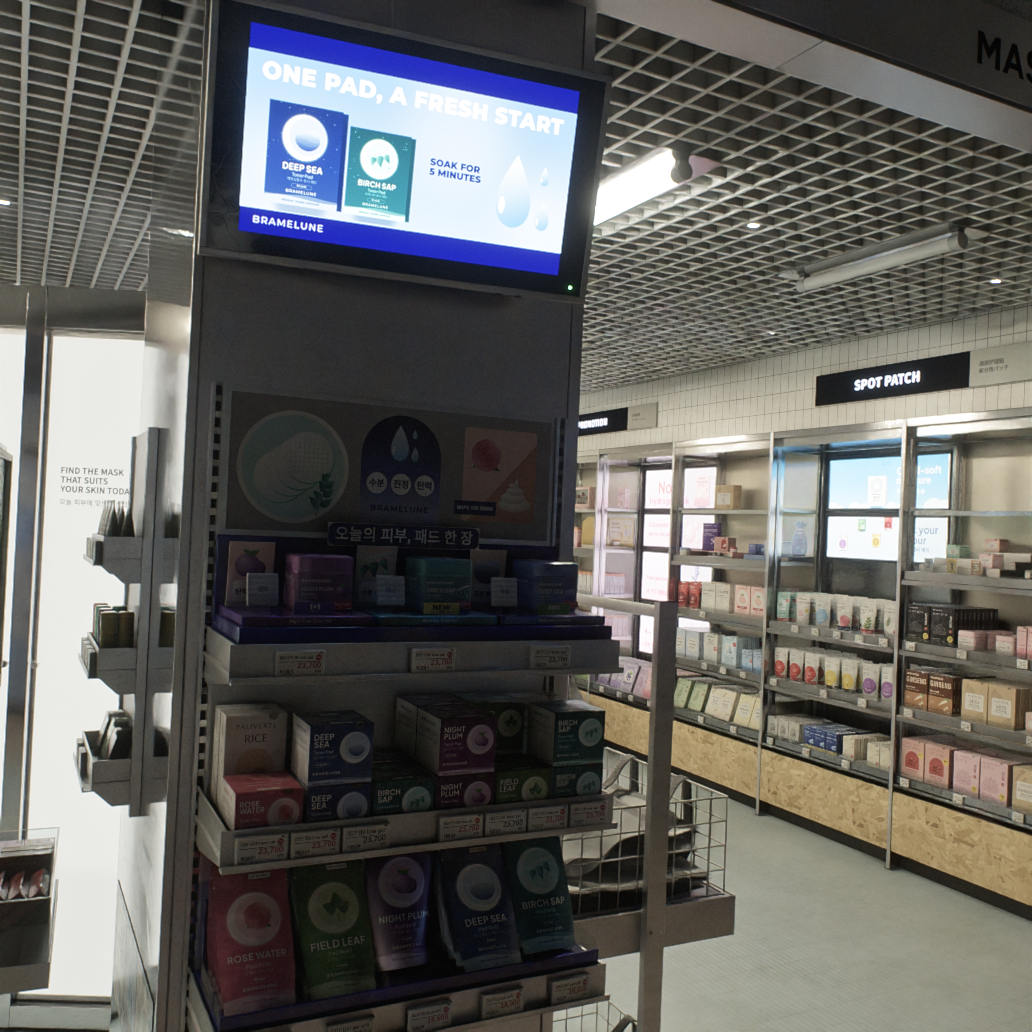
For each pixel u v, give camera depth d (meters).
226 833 1.321
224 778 1.403
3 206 3.379
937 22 2.013
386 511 1.646
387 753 1.593
